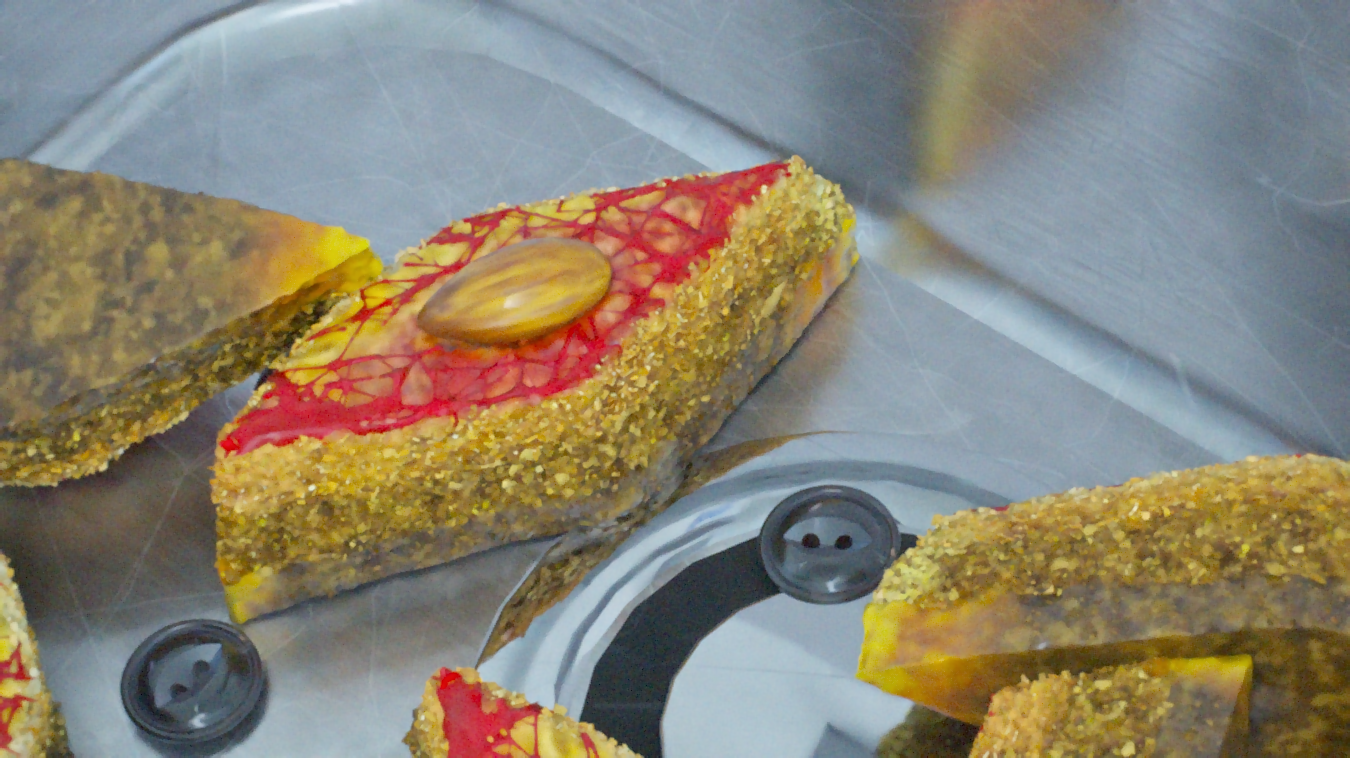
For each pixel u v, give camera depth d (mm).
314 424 401
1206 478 380
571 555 420
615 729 405
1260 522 373
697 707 403
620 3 460
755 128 456
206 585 424
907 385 433
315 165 466
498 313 403
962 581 382
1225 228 404
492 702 376
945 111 427
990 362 434
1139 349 428
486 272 405
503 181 461
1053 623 371
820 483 423
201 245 411
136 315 410
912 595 383
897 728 398
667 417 420
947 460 423
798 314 436
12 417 409
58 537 431
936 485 421
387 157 465
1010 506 390
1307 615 363
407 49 477
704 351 418
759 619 409
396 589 421
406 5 480
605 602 415
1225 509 375
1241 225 402
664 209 418
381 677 413
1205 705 361
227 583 413
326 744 408
